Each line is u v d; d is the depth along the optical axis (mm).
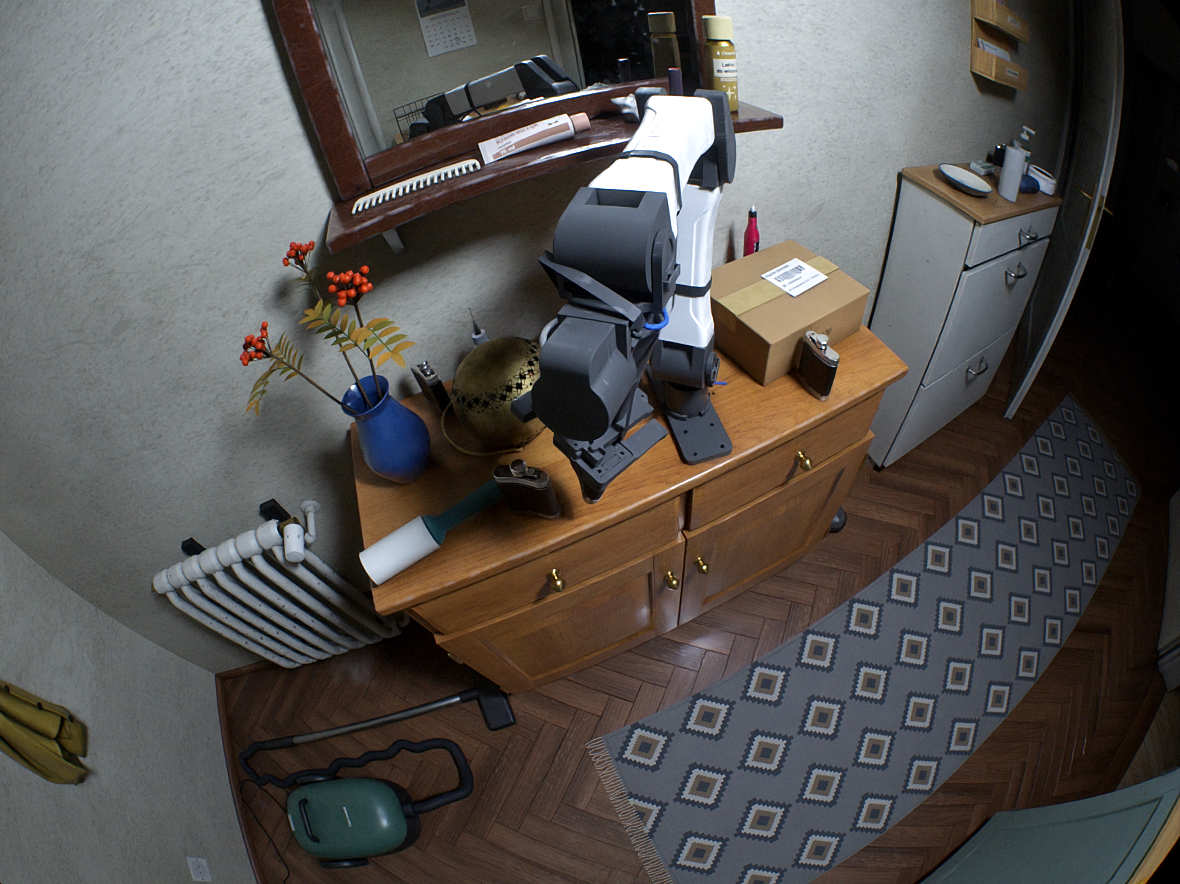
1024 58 650
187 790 814
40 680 482
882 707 1007
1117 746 488
